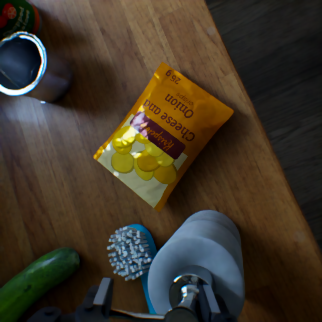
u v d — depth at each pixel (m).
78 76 0.447
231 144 0.394
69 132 0.441
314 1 1.274
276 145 1.251
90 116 0.437
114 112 0.430
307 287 0.361
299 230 0.369
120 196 0.417
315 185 1.208
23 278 0.392
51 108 0.450
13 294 0.388
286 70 1.271
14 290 0.389
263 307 0.369
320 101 1.233
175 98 0.381
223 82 0.404
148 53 0.428
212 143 0.399
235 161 0.391
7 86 0.401
